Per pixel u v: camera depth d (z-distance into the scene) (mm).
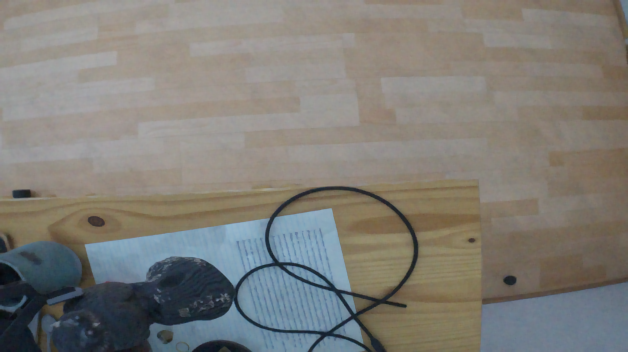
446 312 570
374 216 576
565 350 905
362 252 574
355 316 560
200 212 576
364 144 1462
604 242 1448
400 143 1462
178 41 1477
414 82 1471
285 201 576
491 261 1446
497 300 1402
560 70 1474
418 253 574
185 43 1477
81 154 1461
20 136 1464
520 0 1485
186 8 1482
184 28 1479
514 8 1484
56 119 1466
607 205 1453
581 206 1453
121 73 1473
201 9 1482
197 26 1479
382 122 1465
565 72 1474
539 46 1478
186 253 573
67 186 1456
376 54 1475
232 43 1477
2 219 575
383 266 573
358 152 1461
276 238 574
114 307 367
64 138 1463
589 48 1478
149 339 568
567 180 1457
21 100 1469
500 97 1469
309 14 1481
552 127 1465
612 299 1231
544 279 1442
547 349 933
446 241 574
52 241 574
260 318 570
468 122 1465
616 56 1477
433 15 1481
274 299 571
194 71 1472
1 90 1471
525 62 1475
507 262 1445
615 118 1467
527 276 1443
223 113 1466
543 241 1448
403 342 568
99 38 1479
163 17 1481
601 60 1476
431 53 1475
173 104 1468
